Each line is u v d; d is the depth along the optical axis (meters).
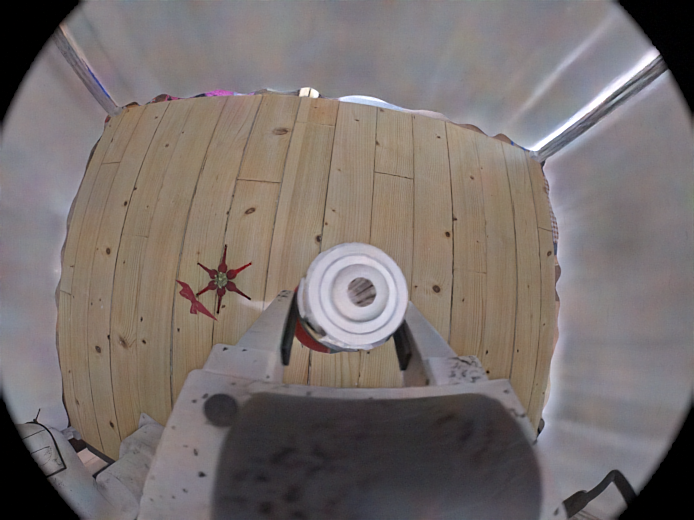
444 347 0.073
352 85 0.452
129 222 0.382
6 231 0.152
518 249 0.473
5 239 0.151
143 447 0.252
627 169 0.271
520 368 0.431
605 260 0.352
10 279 0.169
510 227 0.479
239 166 0.428
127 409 0.319
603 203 0.355
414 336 0.078
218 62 0.367
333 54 0.360
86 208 0.368
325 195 0.438
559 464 0.309
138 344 0.350
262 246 0.410
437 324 0.425
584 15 0.131
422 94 0.445
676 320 0.151
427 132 0.490
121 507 0.114
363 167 0.456
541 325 0.454
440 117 1.540
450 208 0.465
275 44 0.340
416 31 0.300
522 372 0.431
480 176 0.490
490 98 0.417
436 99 0.464
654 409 0.141
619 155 0.281
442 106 0.484
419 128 0.490
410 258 0.438
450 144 0.493
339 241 0.427
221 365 0.054
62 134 0.264
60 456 0.081
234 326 0.383
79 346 0.319
